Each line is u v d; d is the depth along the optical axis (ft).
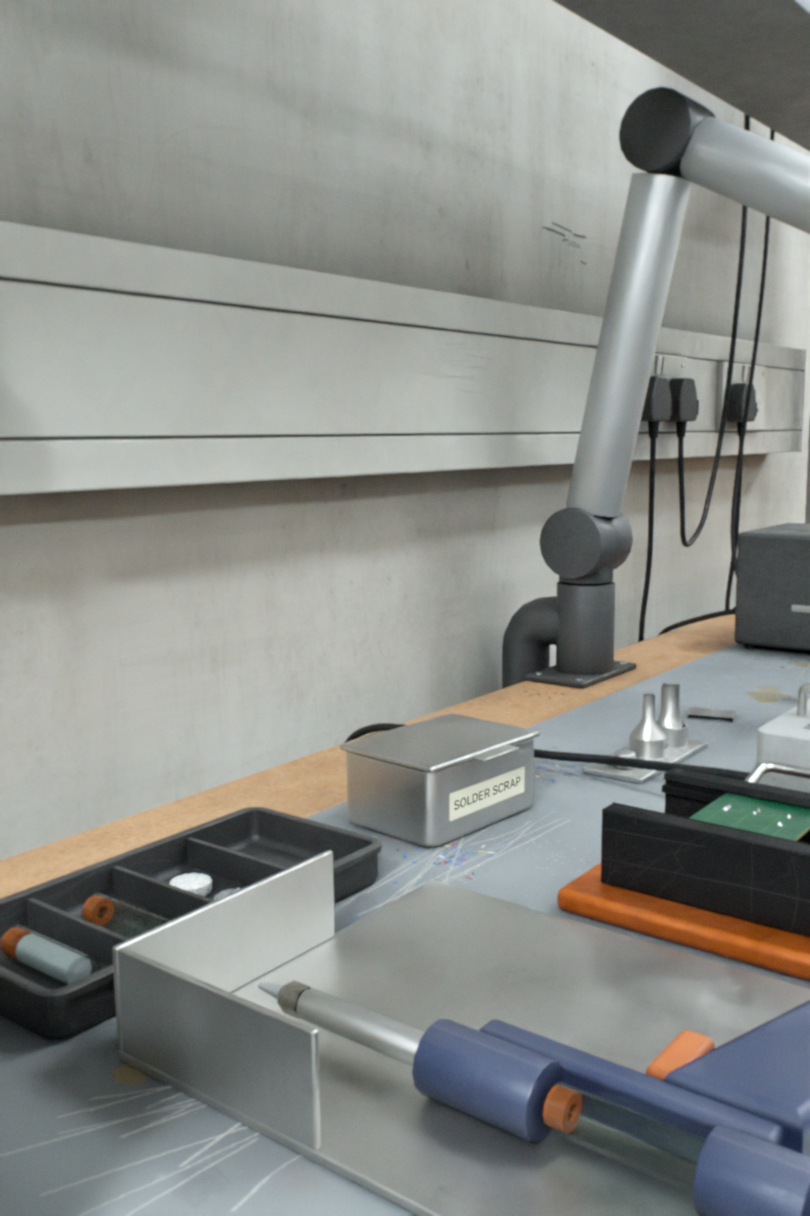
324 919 1.637
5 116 2.160
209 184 2.579
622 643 4.481
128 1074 1.329
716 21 3.118
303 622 2.965
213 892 1.832
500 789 2.159
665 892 1.709
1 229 2.000
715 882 1.656
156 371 2.304
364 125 2.984
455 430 3.163
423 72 3.163
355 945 1.630
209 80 2.552
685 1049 1.239
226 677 2.759
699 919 1.644
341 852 1.936
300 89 2.784
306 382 2.661
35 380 2.081
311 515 2.953
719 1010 1.436
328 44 2.849
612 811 1.749
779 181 2.882
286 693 2.936
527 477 3.796
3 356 2.025
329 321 2.707
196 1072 1.267
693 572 4.982
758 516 5.561
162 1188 1.127
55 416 2.122
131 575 2.499
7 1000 1.439
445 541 3.448
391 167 3.088
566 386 3.634
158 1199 1.111
